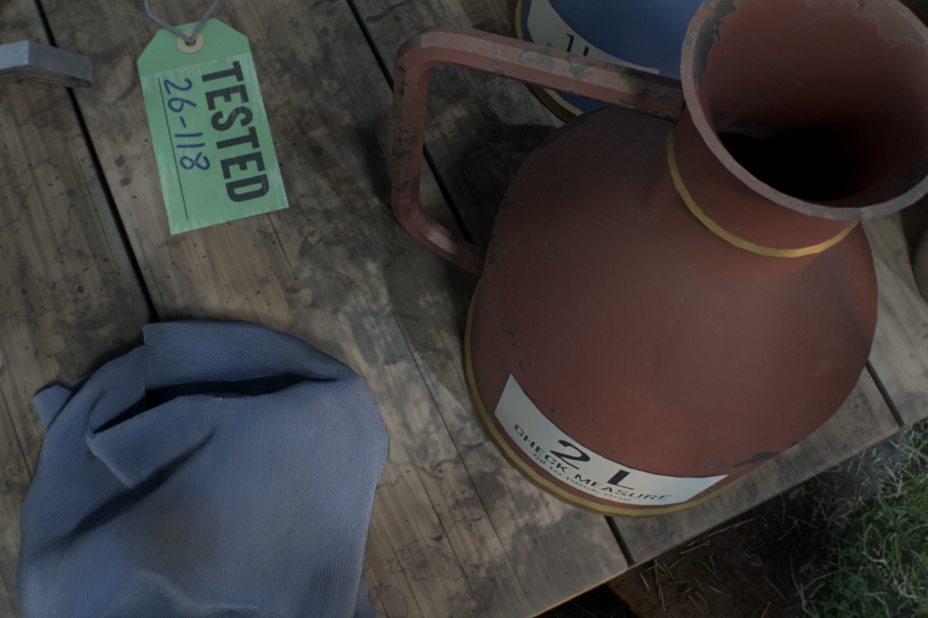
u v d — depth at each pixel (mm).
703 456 355
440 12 535
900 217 518
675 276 324
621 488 404
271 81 513
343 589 396
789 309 329
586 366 350
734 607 1283
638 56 449
